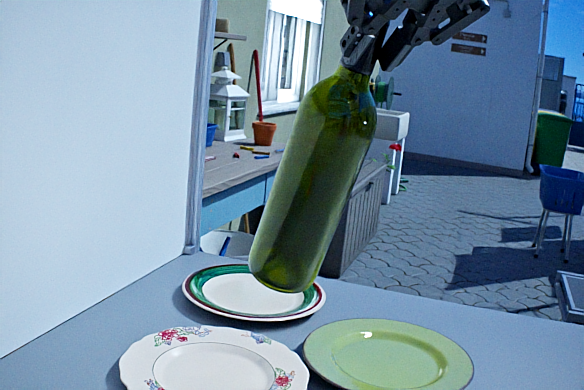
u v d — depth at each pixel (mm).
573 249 4563
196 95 1249
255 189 2212
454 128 8127
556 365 909
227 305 1048
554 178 3984
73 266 929
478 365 906
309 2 4078
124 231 1066
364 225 4009
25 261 812
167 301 1055
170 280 1153
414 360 895
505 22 7587
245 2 3065
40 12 752
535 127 7787
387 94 6172
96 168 952
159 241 1199
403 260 3969
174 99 1162
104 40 908
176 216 1254
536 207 6051
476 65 7850
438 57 8020
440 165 8140
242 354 871
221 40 2887
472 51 7827
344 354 902
